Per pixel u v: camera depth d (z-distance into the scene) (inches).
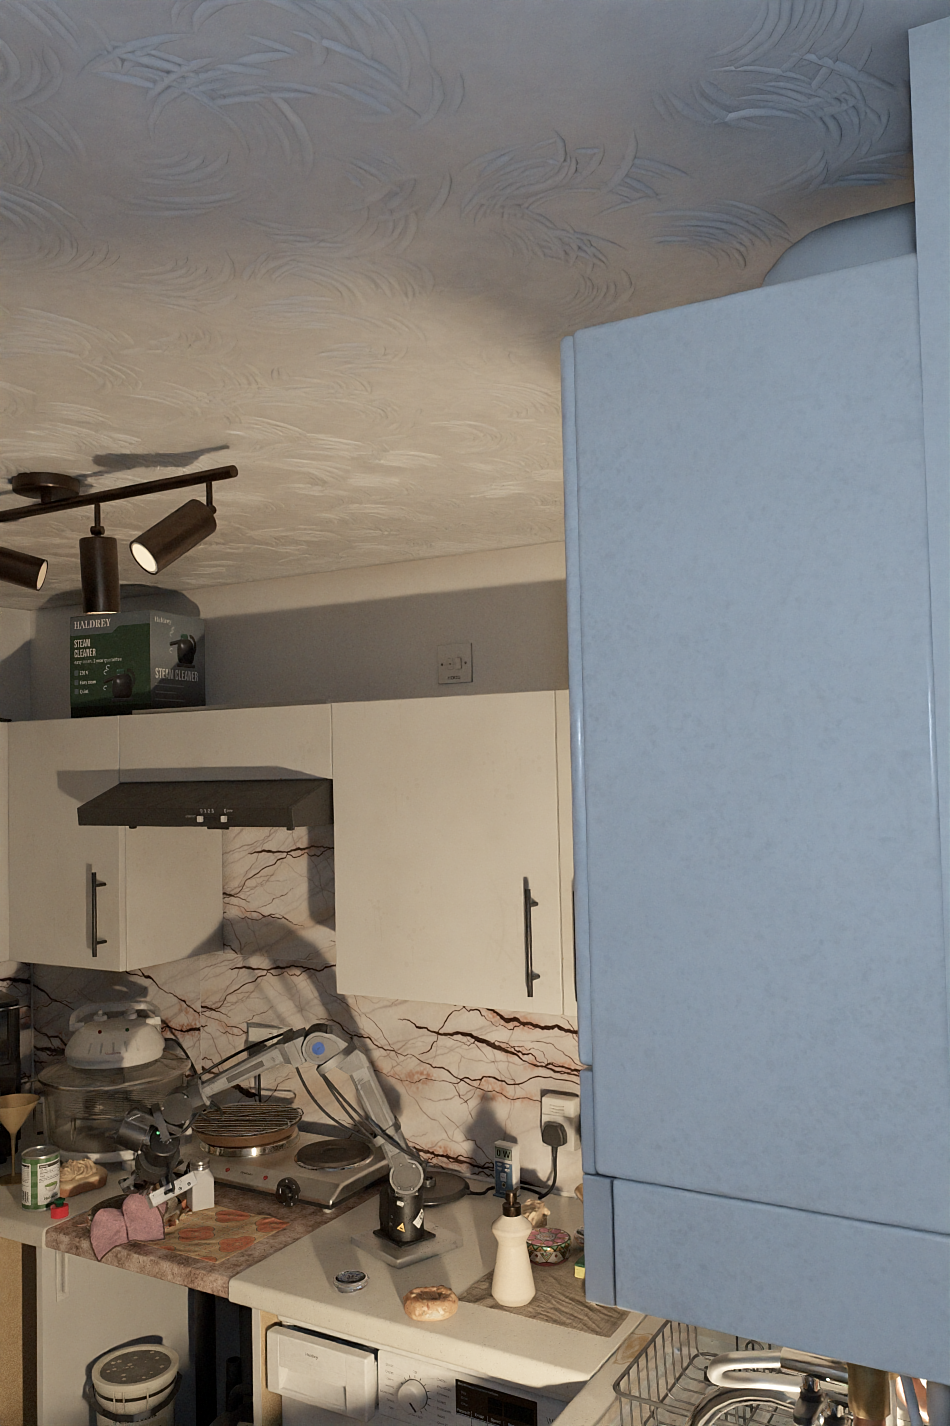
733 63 30.44
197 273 42.37
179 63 29.83
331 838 106.37
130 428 61.28
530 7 28.00
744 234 40.25
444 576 100.94
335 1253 83.32
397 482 74.31
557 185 36.36
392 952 87.08
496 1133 96.87
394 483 74.34
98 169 35.05
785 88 31.56
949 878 28.18
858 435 29.84
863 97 32.10
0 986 123.07
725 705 31.44
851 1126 29.48
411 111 32.24
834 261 36.03
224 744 96.10
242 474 71.44
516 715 82.24
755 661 31.05
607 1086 32.89
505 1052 96.63
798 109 32.46
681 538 32.20
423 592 102.01
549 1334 70.78
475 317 47.27
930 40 28.91
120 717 102.36
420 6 27.87
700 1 27.92
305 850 107.86
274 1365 78.92
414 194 37.01
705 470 31.90
